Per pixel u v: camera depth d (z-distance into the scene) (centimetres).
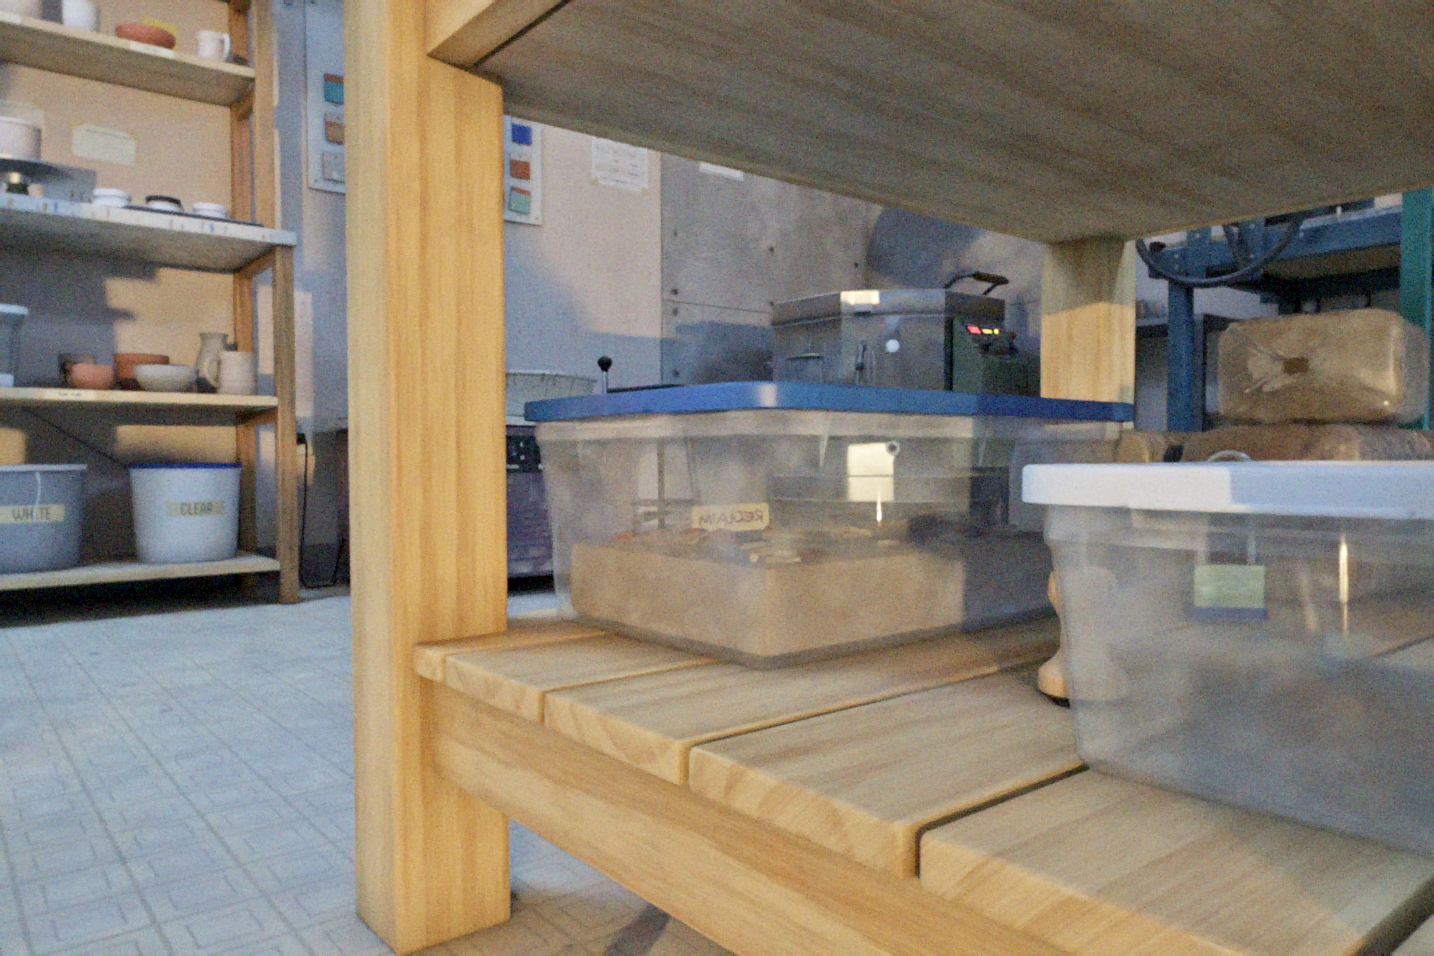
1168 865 29.6
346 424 245.6
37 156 199.7
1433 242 221.0
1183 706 48.3
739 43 63.3
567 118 77.2
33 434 224.7
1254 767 38.9
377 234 65.3
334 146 264.3
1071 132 81.0
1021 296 343.0
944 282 368.4
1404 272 130.8
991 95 72.6
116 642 177.5
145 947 66.9
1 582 189.3
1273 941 25.0
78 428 230.2
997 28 61.2
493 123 68.3
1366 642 64.6
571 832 52.4
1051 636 67.1
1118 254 121.7
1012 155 87.1
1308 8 58.6
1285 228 214.9
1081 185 96.9
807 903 38.5
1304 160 88.9
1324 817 33.5
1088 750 41.2
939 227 369.7
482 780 60.6
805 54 65.1
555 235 309.4
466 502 67.6
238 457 248.6
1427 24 60.8
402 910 65.3
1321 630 69.1
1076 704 47.9
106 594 234.0
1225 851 30.7
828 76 68.8
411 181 64.7
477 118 67.5
